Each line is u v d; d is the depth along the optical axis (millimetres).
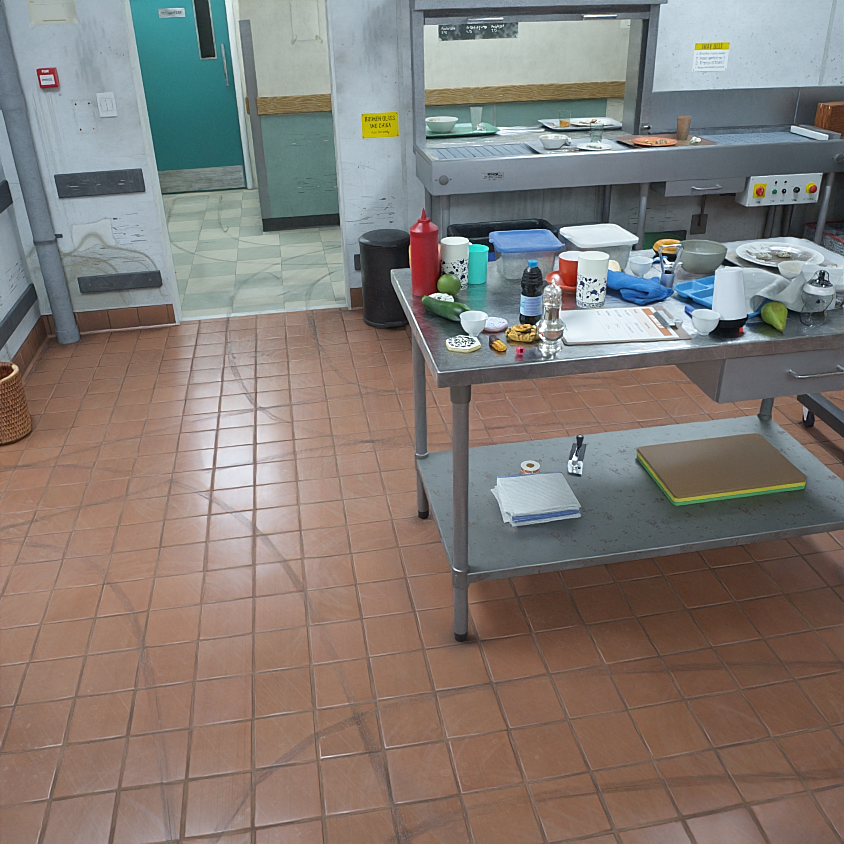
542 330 1885
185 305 4837
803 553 2637
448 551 2291
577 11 4069
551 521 2404
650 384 3755
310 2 5530
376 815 1845
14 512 2962
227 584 2577
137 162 4116
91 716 2115
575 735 2030
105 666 2273
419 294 2271
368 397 3707
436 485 2590
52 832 1818
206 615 2452
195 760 1988
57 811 1866
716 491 2455
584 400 3629
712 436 2816
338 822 1831
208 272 5380
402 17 4009
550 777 1924
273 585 2569
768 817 1808
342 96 4139
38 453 3336
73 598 2532
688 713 2077
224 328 4494
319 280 5170
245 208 6893
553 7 4038
